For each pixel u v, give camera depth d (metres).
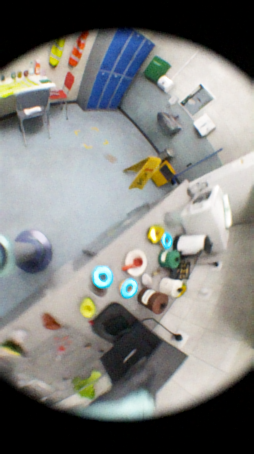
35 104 0.701
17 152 1.074
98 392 0.233
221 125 1.094
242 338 0.188
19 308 0.557
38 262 0.987
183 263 0.664
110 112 2.020
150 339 0.219
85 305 0.397
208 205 0.592
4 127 0.954
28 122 1.162
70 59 0.625
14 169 1.047
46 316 0.325
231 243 0.690
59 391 0.198
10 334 0.234
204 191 0.861
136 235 0.604
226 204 0.690
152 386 0.057
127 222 0.884
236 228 0.758
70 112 1.551
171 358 0.191
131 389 0.053
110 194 1.615
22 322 0.282
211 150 1.498
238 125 0.882
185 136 1.692
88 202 1.451
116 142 1.874
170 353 0.192
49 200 1.230
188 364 0.244
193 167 1.968
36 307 0.332
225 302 0.397
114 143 1.847
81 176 1.465
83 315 0.380
